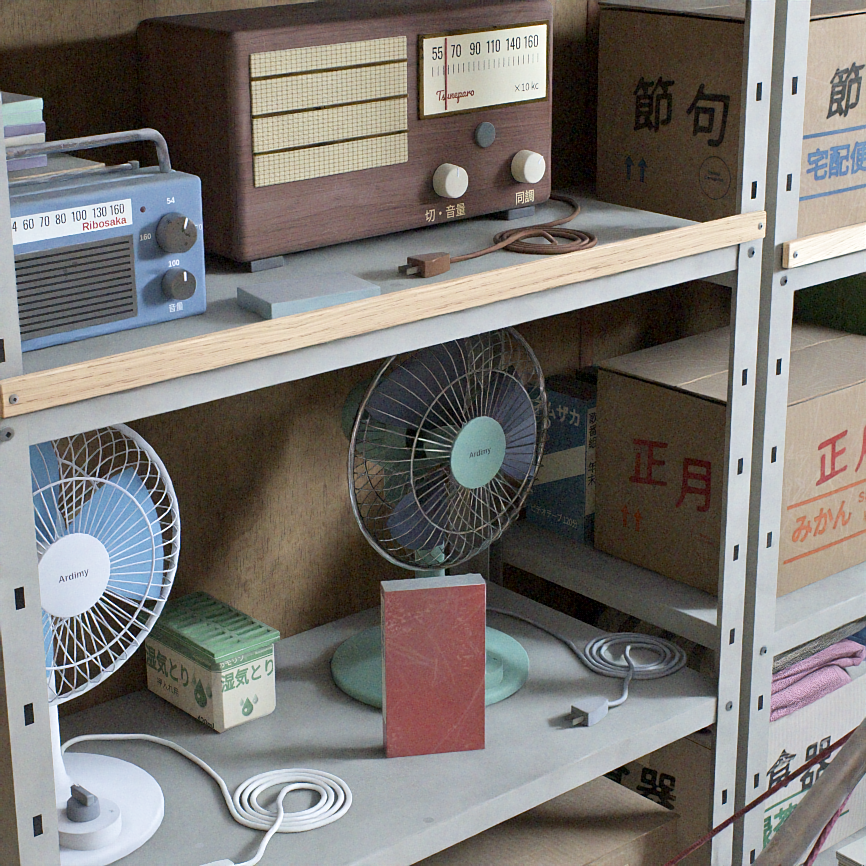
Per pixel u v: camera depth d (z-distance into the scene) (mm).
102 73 1966
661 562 2331
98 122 1977
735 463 2057
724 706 2151
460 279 1711
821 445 2245
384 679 1990
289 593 2306
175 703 2112
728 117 2098
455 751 2022
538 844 2181
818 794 449
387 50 1880
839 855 2286
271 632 2071
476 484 2066
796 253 2016
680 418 2252
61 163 1758
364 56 1863
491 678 2122
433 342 1725
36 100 1722
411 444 2146
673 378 2278
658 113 2174
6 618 1492
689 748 2357
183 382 1552
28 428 1466
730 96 2089
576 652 2242
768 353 2049
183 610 2128
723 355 2366
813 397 2215
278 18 1865
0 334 1428
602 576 2337
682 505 2280
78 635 2116
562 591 2636
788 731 2422
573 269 1801
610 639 2274
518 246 1931
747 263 1988
